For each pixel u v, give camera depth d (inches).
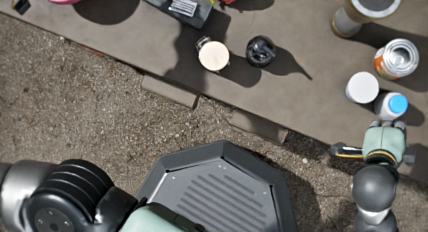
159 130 97.86
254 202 87.11
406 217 96.71
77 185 38.16
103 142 97.96
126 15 60.81
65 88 98.34
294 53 60.39
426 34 60.22
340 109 60.14
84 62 98.42
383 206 44.96
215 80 60.44
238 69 60.44
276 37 60.47
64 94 98.31
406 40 55.91
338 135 60.06
